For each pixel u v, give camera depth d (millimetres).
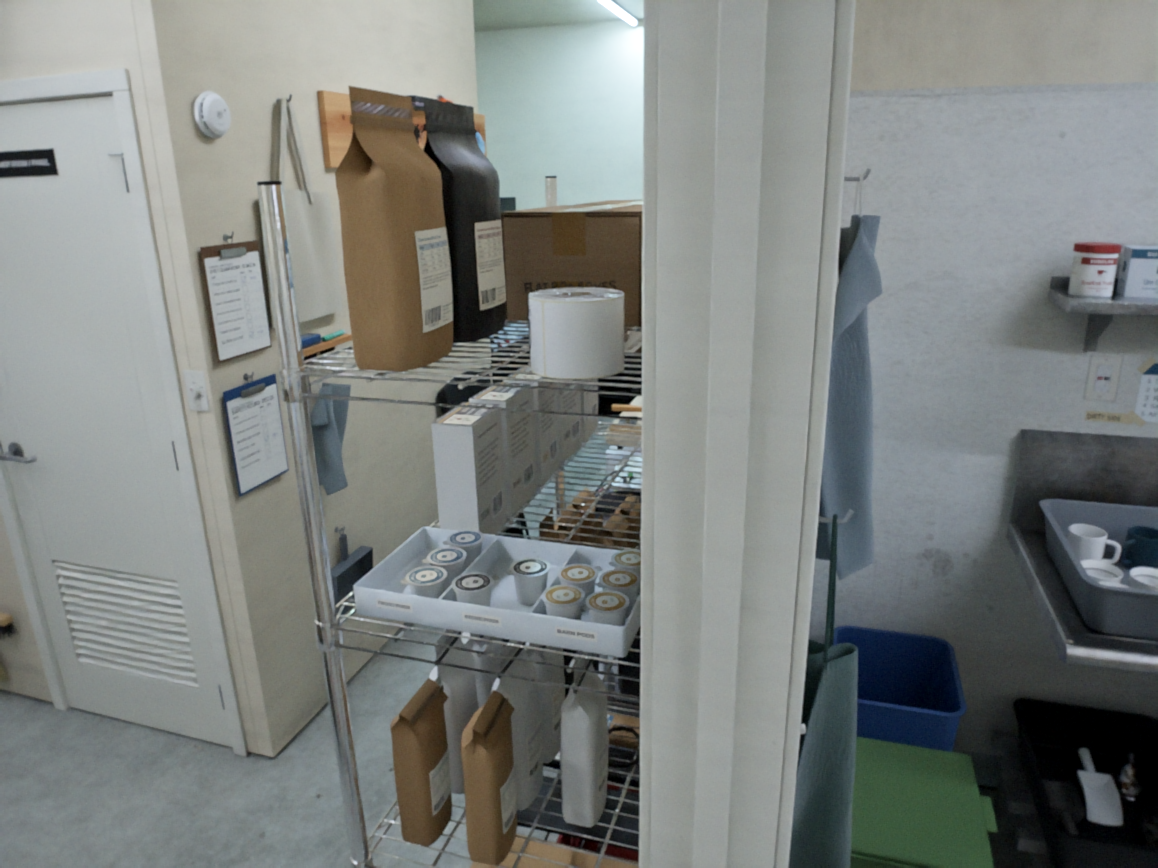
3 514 2602
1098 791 2011
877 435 2176
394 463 3178
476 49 6147
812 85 547
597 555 1072
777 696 699
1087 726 2148
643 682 743
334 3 2576
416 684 2964
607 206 1226
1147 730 2100
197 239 2103
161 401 2262
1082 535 1913
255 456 2367
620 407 3131
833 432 1551
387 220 809
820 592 2363
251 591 2415
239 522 2343
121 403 2312
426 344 870
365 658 3073
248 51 2223
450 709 1161
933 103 1899
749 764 729
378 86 2860
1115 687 2183
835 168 563
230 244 2201
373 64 2819
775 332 605
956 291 2008
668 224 605
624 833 1565
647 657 733
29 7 2001
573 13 5509
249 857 2199
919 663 2223
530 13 5479
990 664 2272
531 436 1327
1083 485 2025
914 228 1994
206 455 2268
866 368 1516
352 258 829
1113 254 1764
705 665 699
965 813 1642
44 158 2128
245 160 2250
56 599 2673
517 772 1153
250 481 2353
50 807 2378
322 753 2608
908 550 2245
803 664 688
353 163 808
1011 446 2079
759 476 644
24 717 2792
